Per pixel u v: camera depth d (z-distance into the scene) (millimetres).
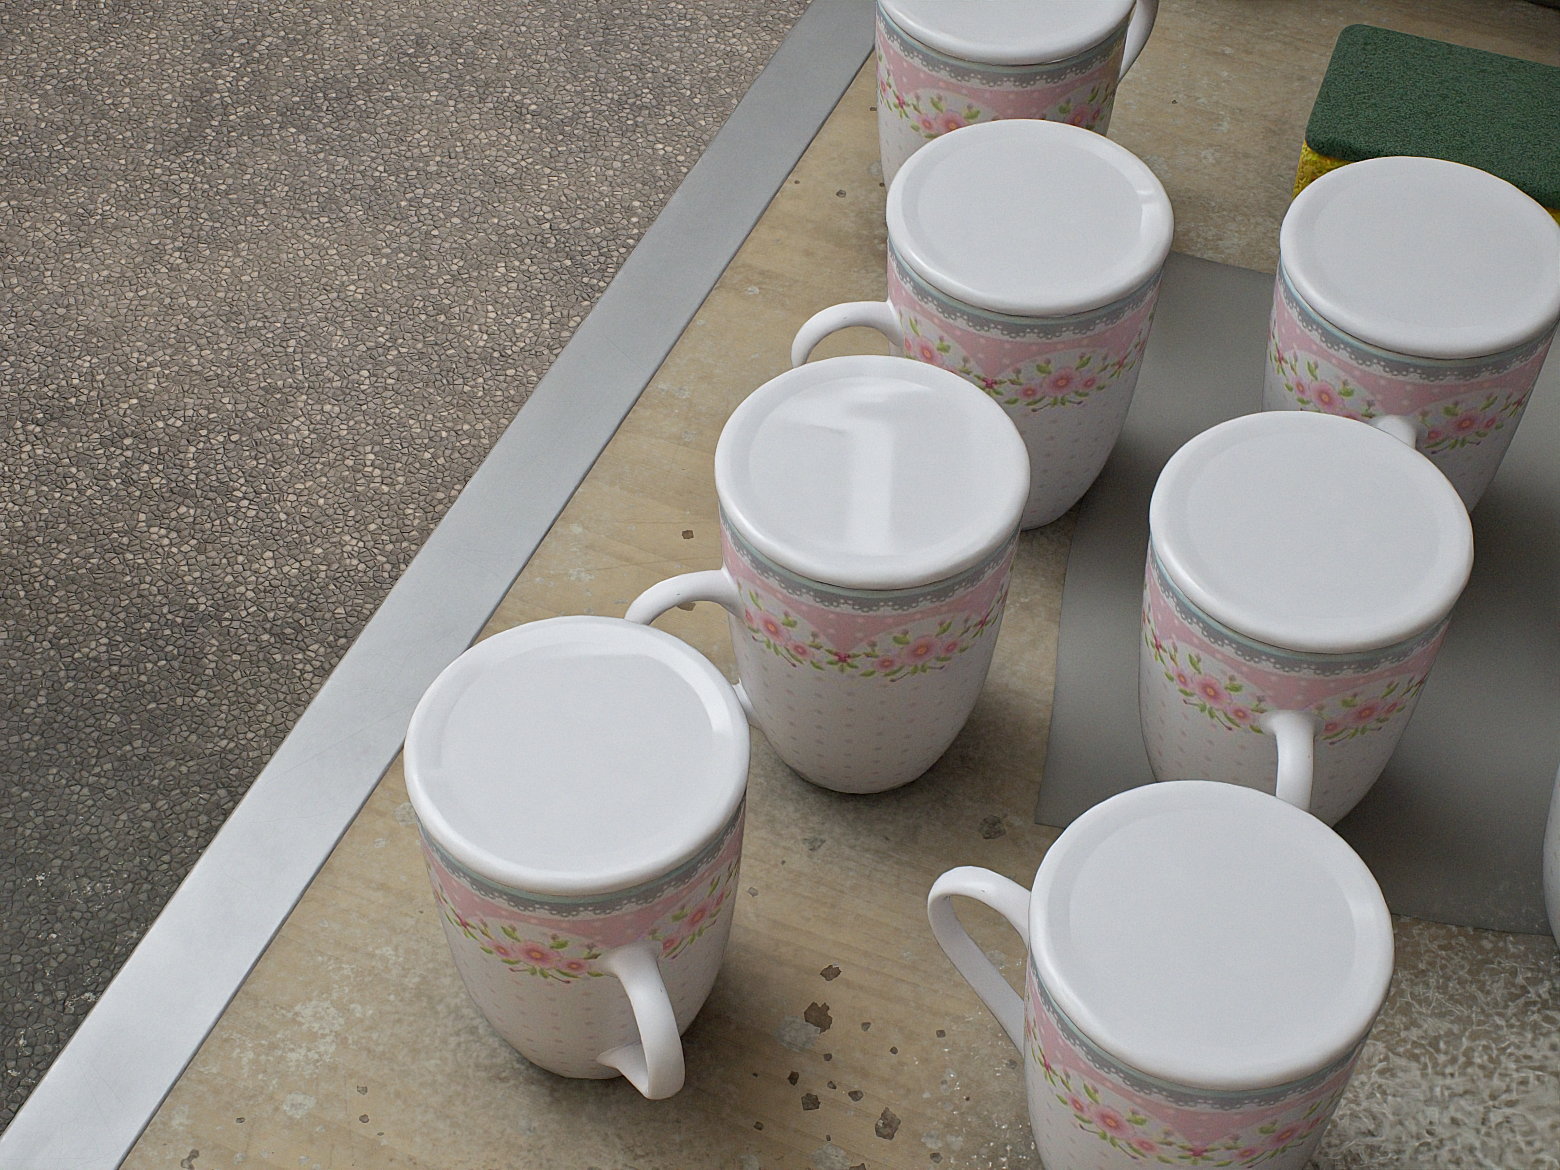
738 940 764
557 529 867
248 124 1933
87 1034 740
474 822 649
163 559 1661
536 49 1995
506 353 1784
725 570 743
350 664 827
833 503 720
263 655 1611
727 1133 723
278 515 1686
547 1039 699
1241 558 709
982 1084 734
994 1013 703
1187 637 714
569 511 872
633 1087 732
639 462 887
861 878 779
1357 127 935
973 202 804
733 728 668
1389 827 792
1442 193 808
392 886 774
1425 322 771
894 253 800
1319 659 695
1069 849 645
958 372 803
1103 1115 634
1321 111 941
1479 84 952
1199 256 957
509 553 859
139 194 1881
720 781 657
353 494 1699
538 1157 718
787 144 994
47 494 1695
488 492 876
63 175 1893
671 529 867
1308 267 785
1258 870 643
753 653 752
